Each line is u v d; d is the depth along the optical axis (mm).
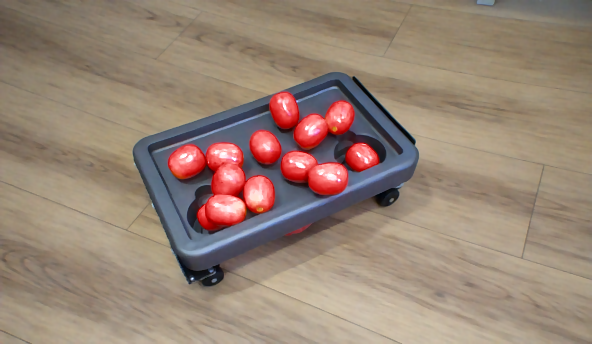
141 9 1151
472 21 1068
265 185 609
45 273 713
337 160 753
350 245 724
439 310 652
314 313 655
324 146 715
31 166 849
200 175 687
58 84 986
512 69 963
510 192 775
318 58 1024
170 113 931
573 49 984
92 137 892
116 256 727
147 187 659
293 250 722
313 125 673
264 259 713
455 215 752
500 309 651
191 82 988
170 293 683
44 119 923
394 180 675
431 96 931
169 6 1159
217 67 1017
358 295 670
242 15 1131
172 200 657
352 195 649
